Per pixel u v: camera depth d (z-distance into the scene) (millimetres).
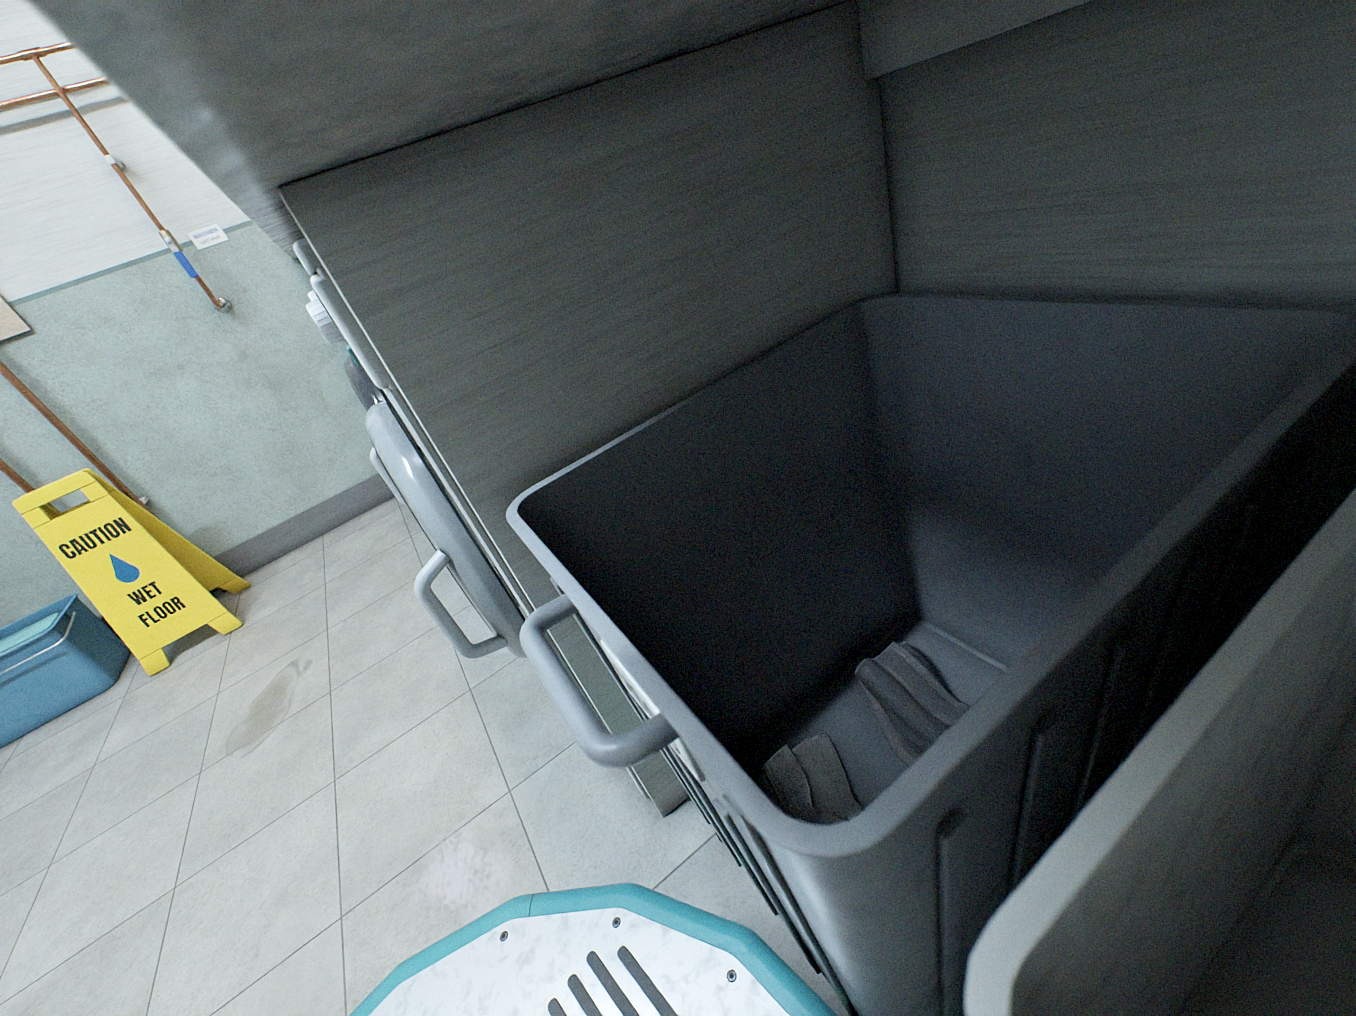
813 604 779
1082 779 369
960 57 542
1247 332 406
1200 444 464
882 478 773
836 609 809
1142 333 460
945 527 751
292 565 2035
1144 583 285
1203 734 197
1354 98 370
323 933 866
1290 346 391
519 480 548
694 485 614
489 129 439
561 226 490
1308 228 416
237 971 859
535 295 498
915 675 788
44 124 1502
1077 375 518
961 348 603
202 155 247
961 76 550
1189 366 444
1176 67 429
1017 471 619
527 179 464
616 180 501
